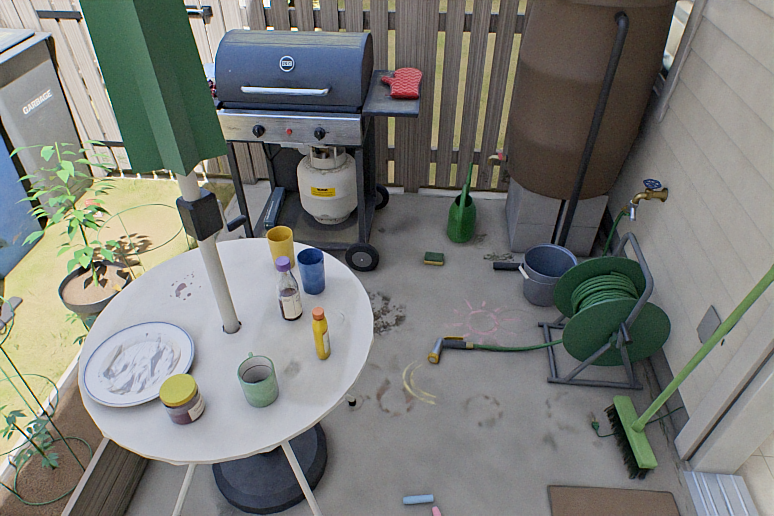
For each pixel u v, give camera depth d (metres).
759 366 1.473
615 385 2.054
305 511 1.712
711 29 1.835
